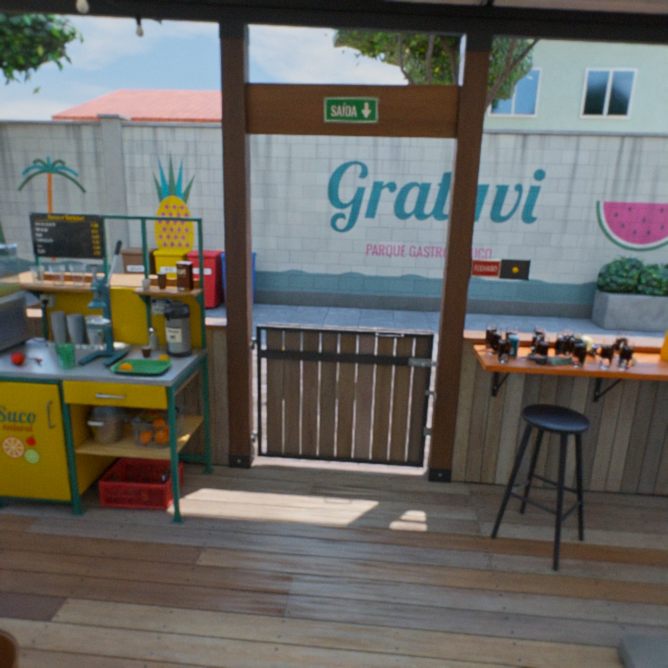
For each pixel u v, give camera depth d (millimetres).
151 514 3055
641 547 2889
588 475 3392
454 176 2991
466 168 2974
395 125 2995
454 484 3461
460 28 2834
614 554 2826
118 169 8211
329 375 3453
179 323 3070
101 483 3058
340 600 2455
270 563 2684
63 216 3167
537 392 3282
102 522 2970
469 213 3034
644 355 3111
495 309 8337
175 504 2953
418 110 2964
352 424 3528
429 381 3373
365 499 3264
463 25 2829
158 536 2865
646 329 7569
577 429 2598
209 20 2931
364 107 2981
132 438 3099
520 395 3296
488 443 3397
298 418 3551
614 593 2548
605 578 2646
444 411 3355
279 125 3048
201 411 3515
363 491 3350
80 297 3304
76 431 2975
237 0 2892
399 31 2887
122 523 2971
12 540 2800
